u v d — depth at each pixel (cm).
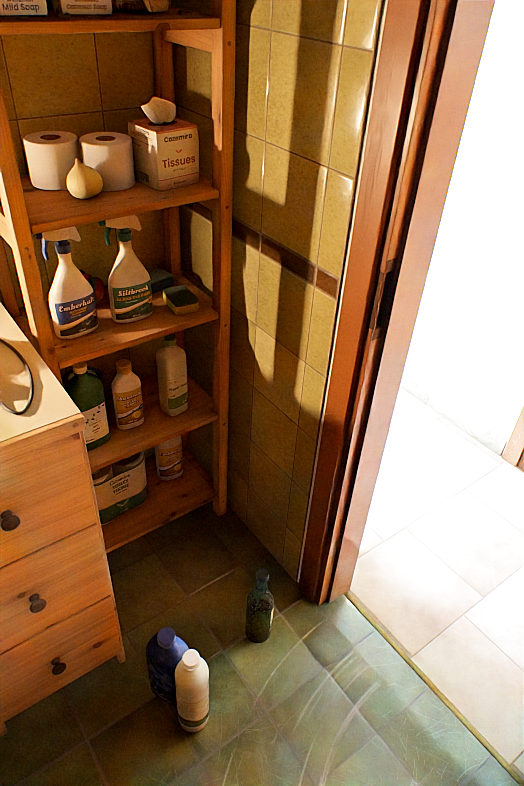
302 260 124.4
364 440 134.3
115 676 155.4
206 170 143.5
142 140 125.4
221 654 161.6
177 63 138.2
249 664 159.7
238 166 132.0
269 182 124.7
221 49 114.1
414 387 257.3
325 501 148.6
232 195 137.8
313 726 147.7
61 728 144.6
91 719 146.6
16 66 120.9
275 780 137.7
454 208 211.3
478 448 234.5
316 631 168.3
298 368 139.5
